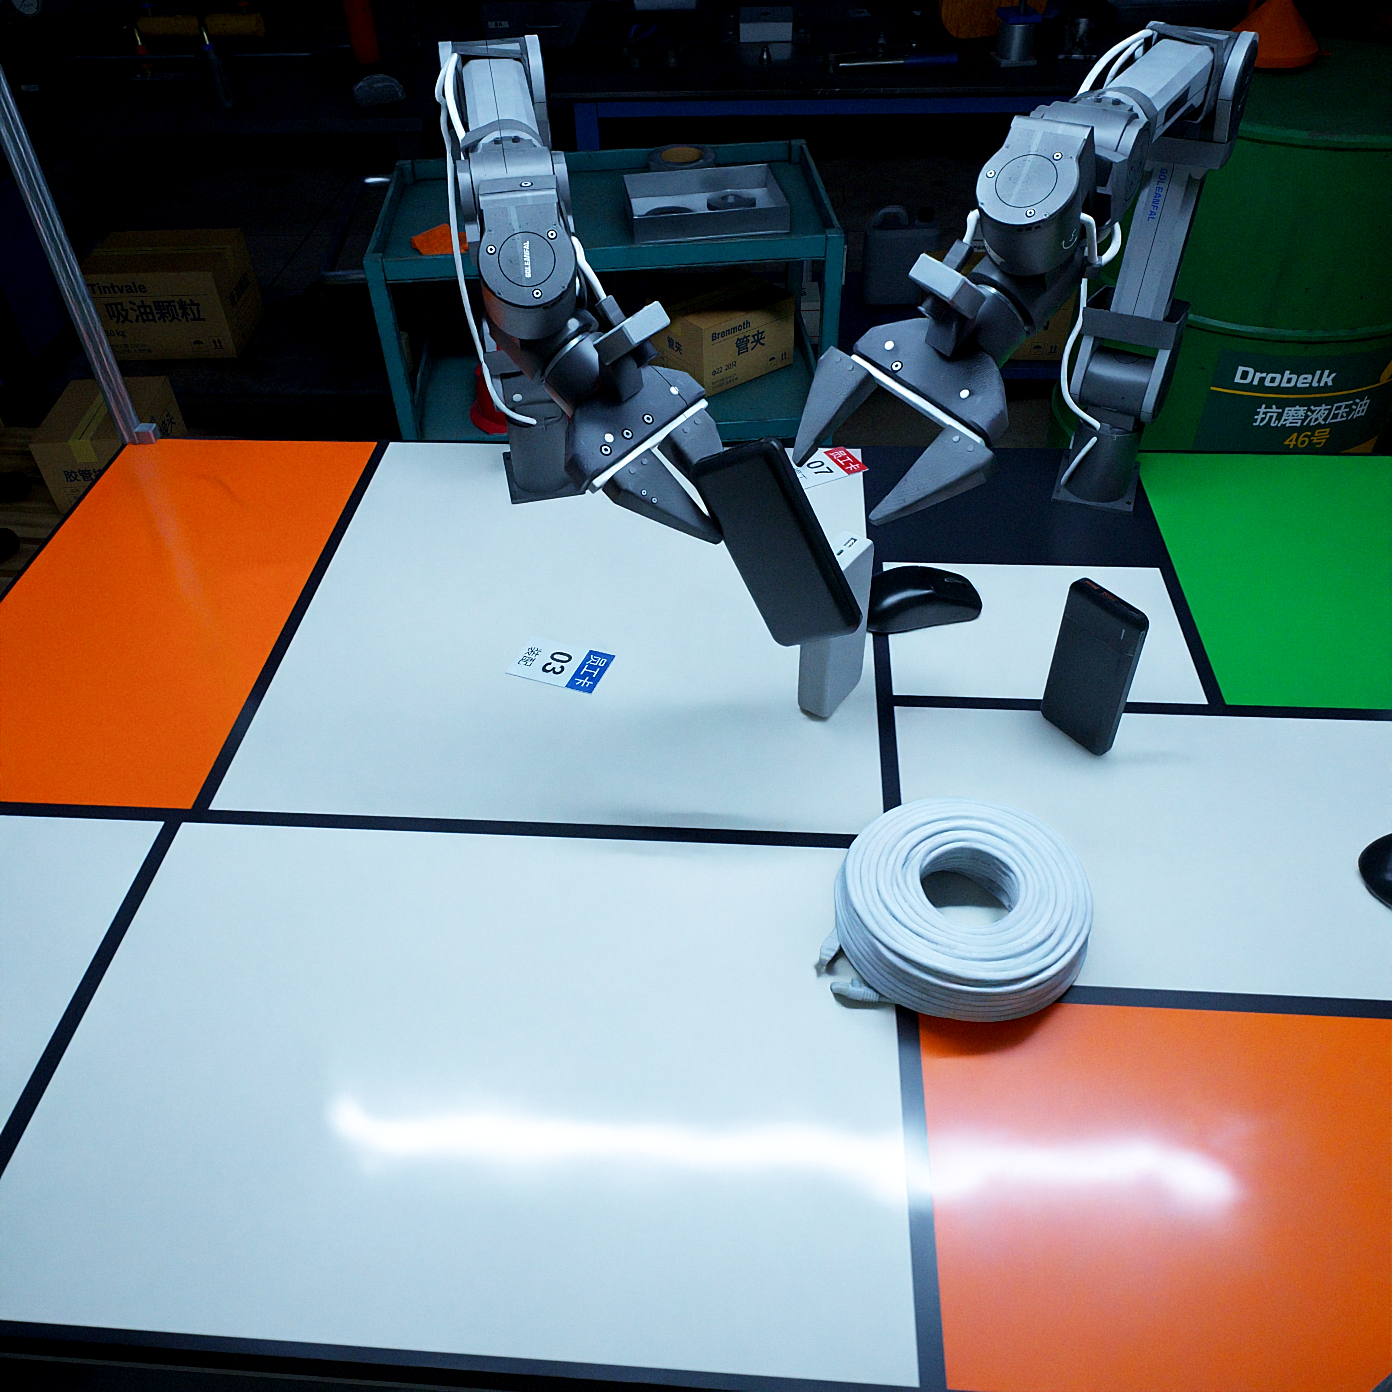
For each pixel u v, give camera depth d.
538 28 4.296
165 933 0.852
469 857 0.895
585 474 0.748
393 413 2.989
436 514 1.237
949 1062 0.759
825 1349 0.636
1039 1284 0.658
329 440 1.355
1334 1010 0.778
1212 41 0.887
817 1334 0.642
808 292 2.955
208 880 0.886
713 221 1.929
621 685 1.033
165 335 3.098
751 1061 0.763
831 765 0.955
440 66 0.953
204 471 1.314
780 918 0.845
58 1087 0.764
